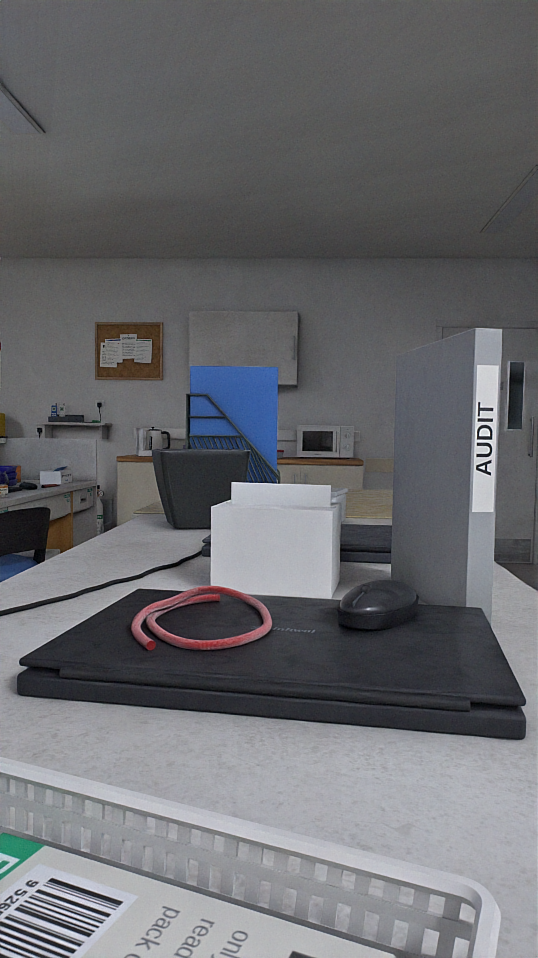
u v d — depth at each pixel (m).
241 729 0.478
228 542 0.882
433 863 0.331
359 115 3.247
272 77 2.911
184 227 5.067
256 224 4.969
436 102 3.109
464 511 0.729
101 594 0.866
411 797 0.391
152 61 2.799
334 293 5.911
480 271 5.830
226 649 0.561
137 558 1.114
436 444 0.810
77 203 4.565
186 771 0.418
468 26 2.528
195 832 0.354
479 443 0.714
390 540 1.152
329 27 2.547
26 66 2.851
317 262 5.902
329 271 5.901
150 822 0.363
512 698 0.468
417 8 2.426
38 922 0.252
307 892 0.264
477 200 4.396
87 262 6.014
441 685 0.487
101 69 2.866
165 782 0.404
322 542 0.858
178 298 5.990
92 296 6.032
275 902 0.268
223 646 0.559
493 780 0.412
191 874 0.321
